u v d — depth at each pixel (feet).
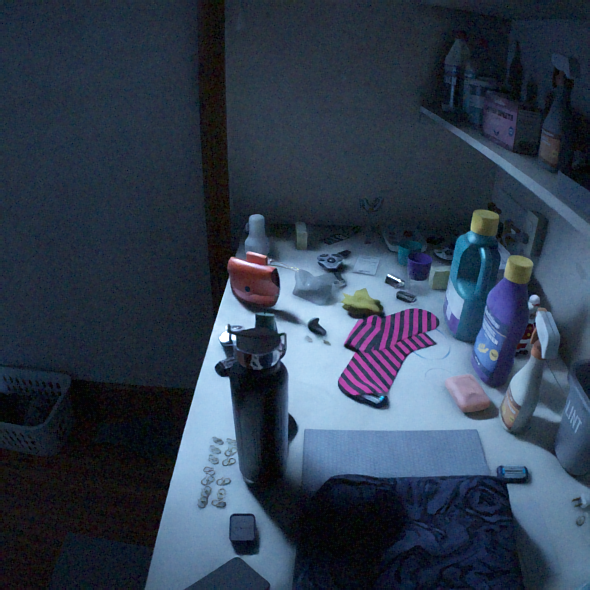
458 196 4.850
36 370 6.505
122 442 6.356
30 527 4.942
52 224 5.236
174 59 4.146
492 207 4.413
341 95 4.321
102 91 4.328
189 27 3.947
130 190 4.982
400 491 1.989
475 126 3.265
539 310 2.336
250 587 1.700
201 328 6.002
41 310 5.975
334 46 4.030
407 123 4.440
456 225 5.046
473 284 3.167
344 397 2.822
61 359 6.462
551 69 3.095
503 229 4.130
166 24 3.923
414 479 2.088
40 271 5.620
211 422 2.635
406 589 1.634
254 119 4.506
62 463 5.968
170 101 4.407
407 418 2.655
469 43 3.877
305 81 4.257
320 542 1.699
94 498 5.503
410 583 1.653
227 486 2.244
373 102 4.341
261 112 4.461
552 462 2.272
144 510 5.416
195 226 5.211
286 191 4.940
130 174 4.874
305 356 3.166
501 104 2.631
